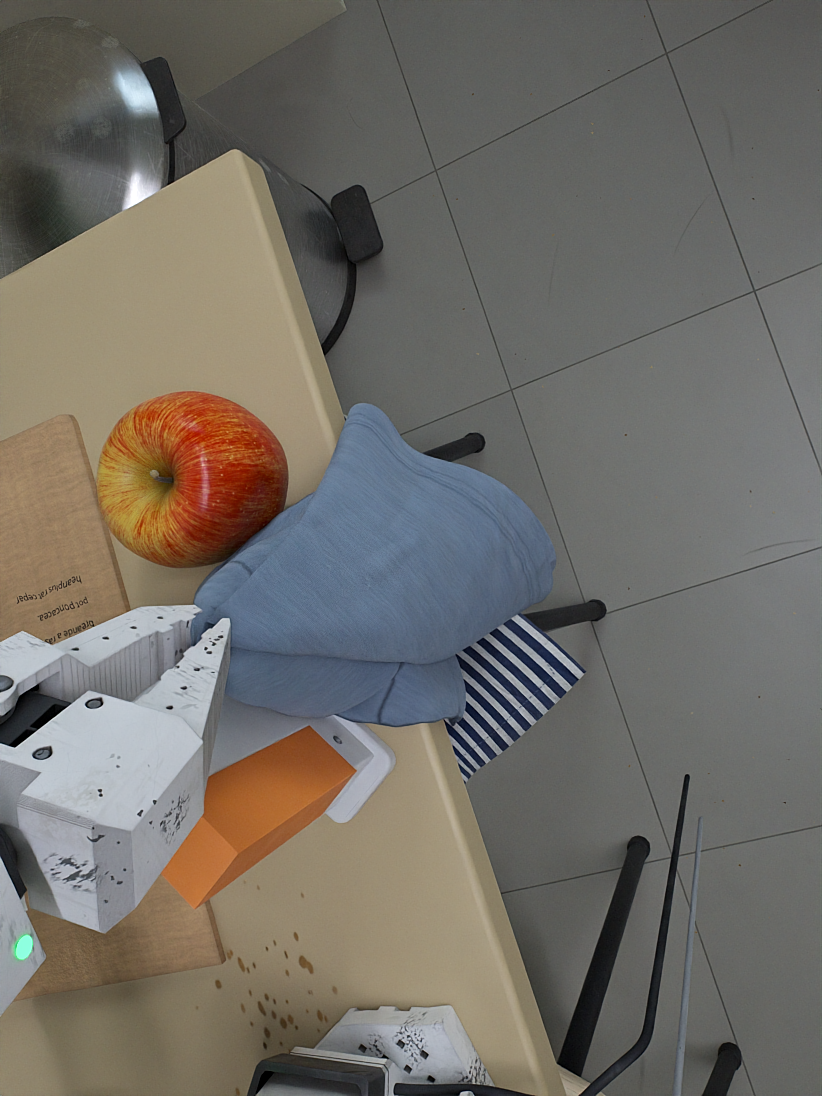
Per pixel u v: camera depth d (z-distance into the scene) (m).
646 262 1.078
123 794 0.200
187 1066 0.440
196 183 0.423
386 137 1.182
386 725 0.391
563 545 1.122
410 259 1.177
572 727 1.126
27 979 0.182
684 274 1.065
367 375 1.202
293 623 0.314
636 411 1.088
